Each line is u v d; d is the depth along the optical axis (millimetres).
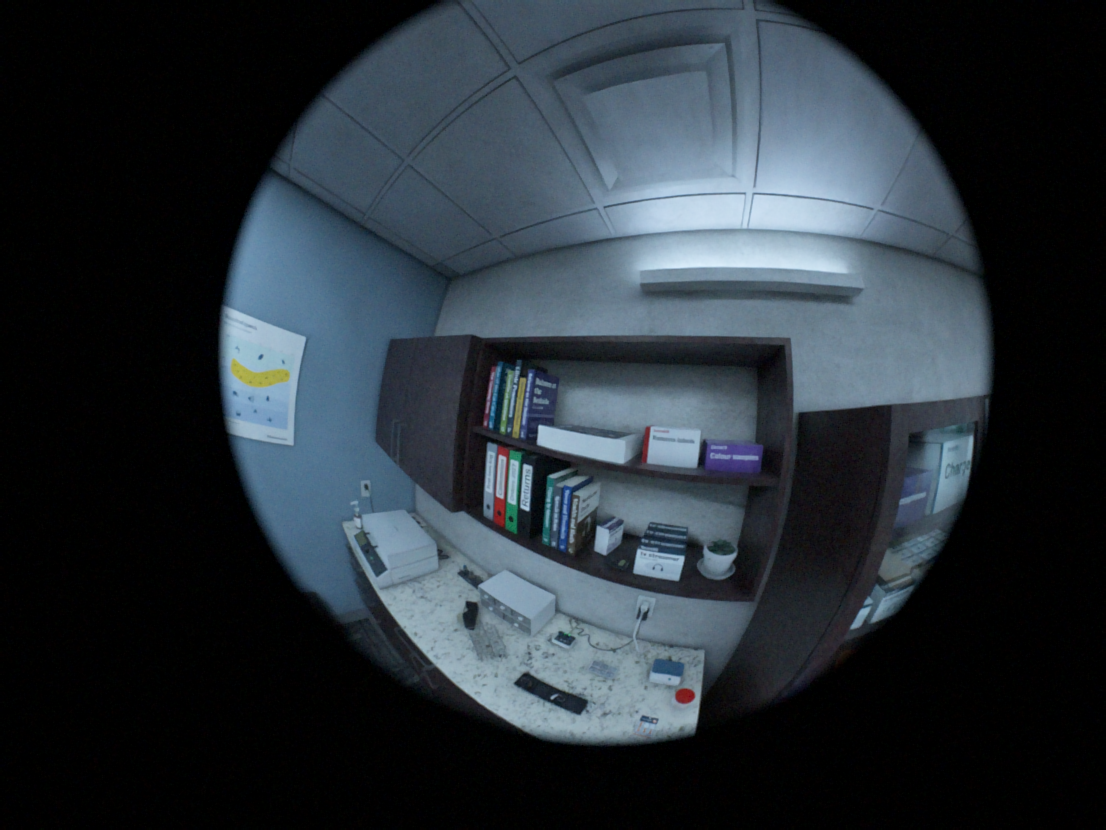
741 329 766
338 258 733
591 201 843
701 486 678
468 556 924
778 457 434
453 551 923
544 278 1161
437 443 724
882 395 488
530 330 1104
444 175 656
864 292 586
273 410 380
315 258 591
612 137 504
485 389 816
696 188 709
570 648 465
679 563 451
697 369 784
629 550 599
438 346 853
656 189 752
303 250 506
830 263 668
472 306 1346
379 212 767
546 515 605
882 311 537
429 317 1425
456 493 663
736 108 375
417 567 617
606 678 326
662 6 137
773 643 234
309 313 611
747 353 575
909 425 182
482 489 760
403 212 815
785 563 421
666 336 575
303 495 441
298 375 551
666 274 809
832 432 400
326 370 727
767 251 787
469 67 270
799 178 509
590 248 1104
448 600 548
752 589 326
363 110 242
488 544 901
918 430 168
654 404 808
